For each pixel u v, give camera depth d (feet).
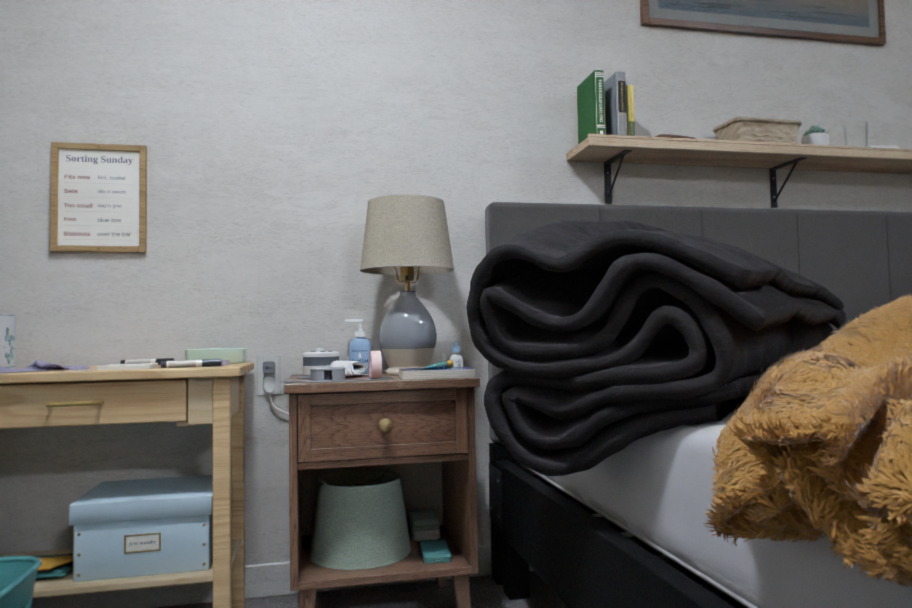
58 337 5.812
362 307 6.372
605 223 4.967
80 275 5.875
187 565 4.990
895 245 7.262
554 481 5.374
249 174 6.219
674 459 3.519
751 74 7.395
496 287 4.077
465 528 5.336
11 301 5.751
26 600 4.282
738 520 2.616
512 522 5.662
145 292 5.978
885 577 2.022
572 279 4.506
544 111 6.863
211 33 6.214
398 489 5.496
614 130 6.525
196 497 5.007
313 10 6.423
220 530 4.930
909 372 2.397
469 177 6.660
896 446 1.945
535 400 4.074
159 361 5.591
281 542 6.108
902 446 1.920
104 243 5.903
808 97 7.534
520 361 4.070
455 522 5.730
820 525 2.217
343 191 6.392
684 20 7.181
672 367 3.413
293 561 4.888
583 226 4.599
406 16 6.611
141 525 4.933
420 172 6.559
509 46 6.820
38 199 5.836
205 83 6.180
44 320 5.796
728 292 3.229
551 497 4.772
